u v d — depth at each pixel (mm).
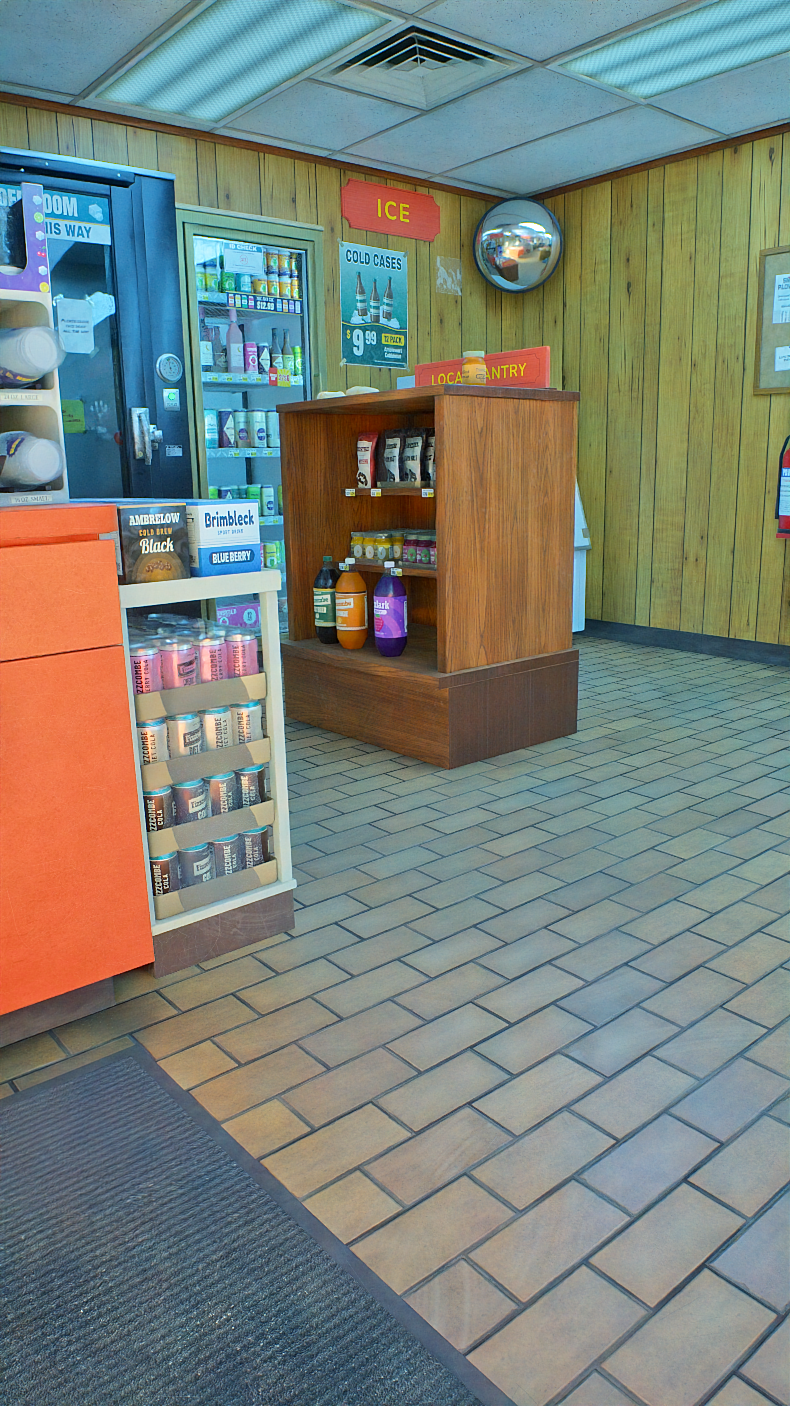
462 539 2857
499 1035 1562
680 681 4093
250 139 4002
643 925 1926
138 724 1673
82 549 1407
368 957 1828
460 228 4849
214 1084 1449
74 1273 1087
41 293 1484
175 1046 1549
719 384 4344
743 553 4412
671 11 2870
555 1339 995
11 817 1412
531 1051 1516
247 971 1784
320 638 3454
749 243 4098
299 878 2193
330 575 3385
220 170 3969
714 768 2911
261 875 1880
